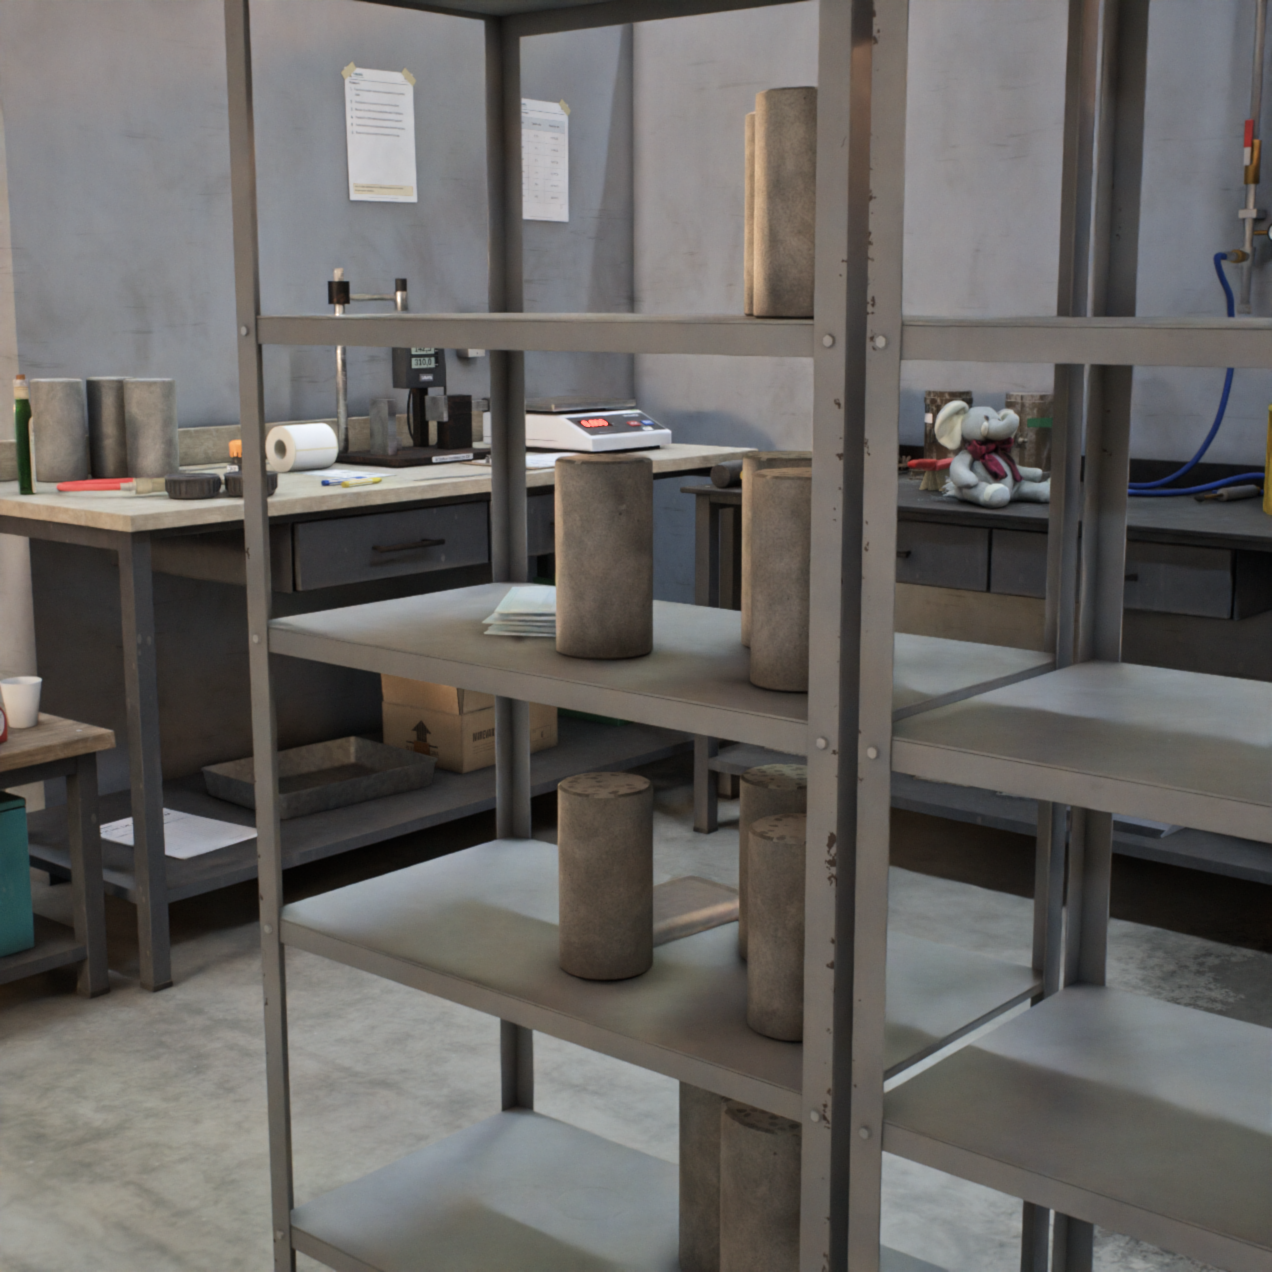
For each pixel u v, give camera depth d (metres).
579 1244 2.153
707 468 4.352
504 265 2.327
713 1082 1.731
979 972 1.956
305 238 4.228
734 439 4.950
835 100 1.495
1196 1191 1.477
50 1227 2.479
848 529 1.556
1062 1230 1.977
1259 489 3.918
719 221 4.884
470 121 4.572
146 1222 2.492
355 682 4.497
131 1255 2.406
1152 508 3.724
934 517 3.770
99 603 3.925
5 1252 2.414
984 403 4.448
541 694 1.808
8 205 3.663
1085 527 1.831
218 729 4.200
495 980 1.935
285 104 4.143
